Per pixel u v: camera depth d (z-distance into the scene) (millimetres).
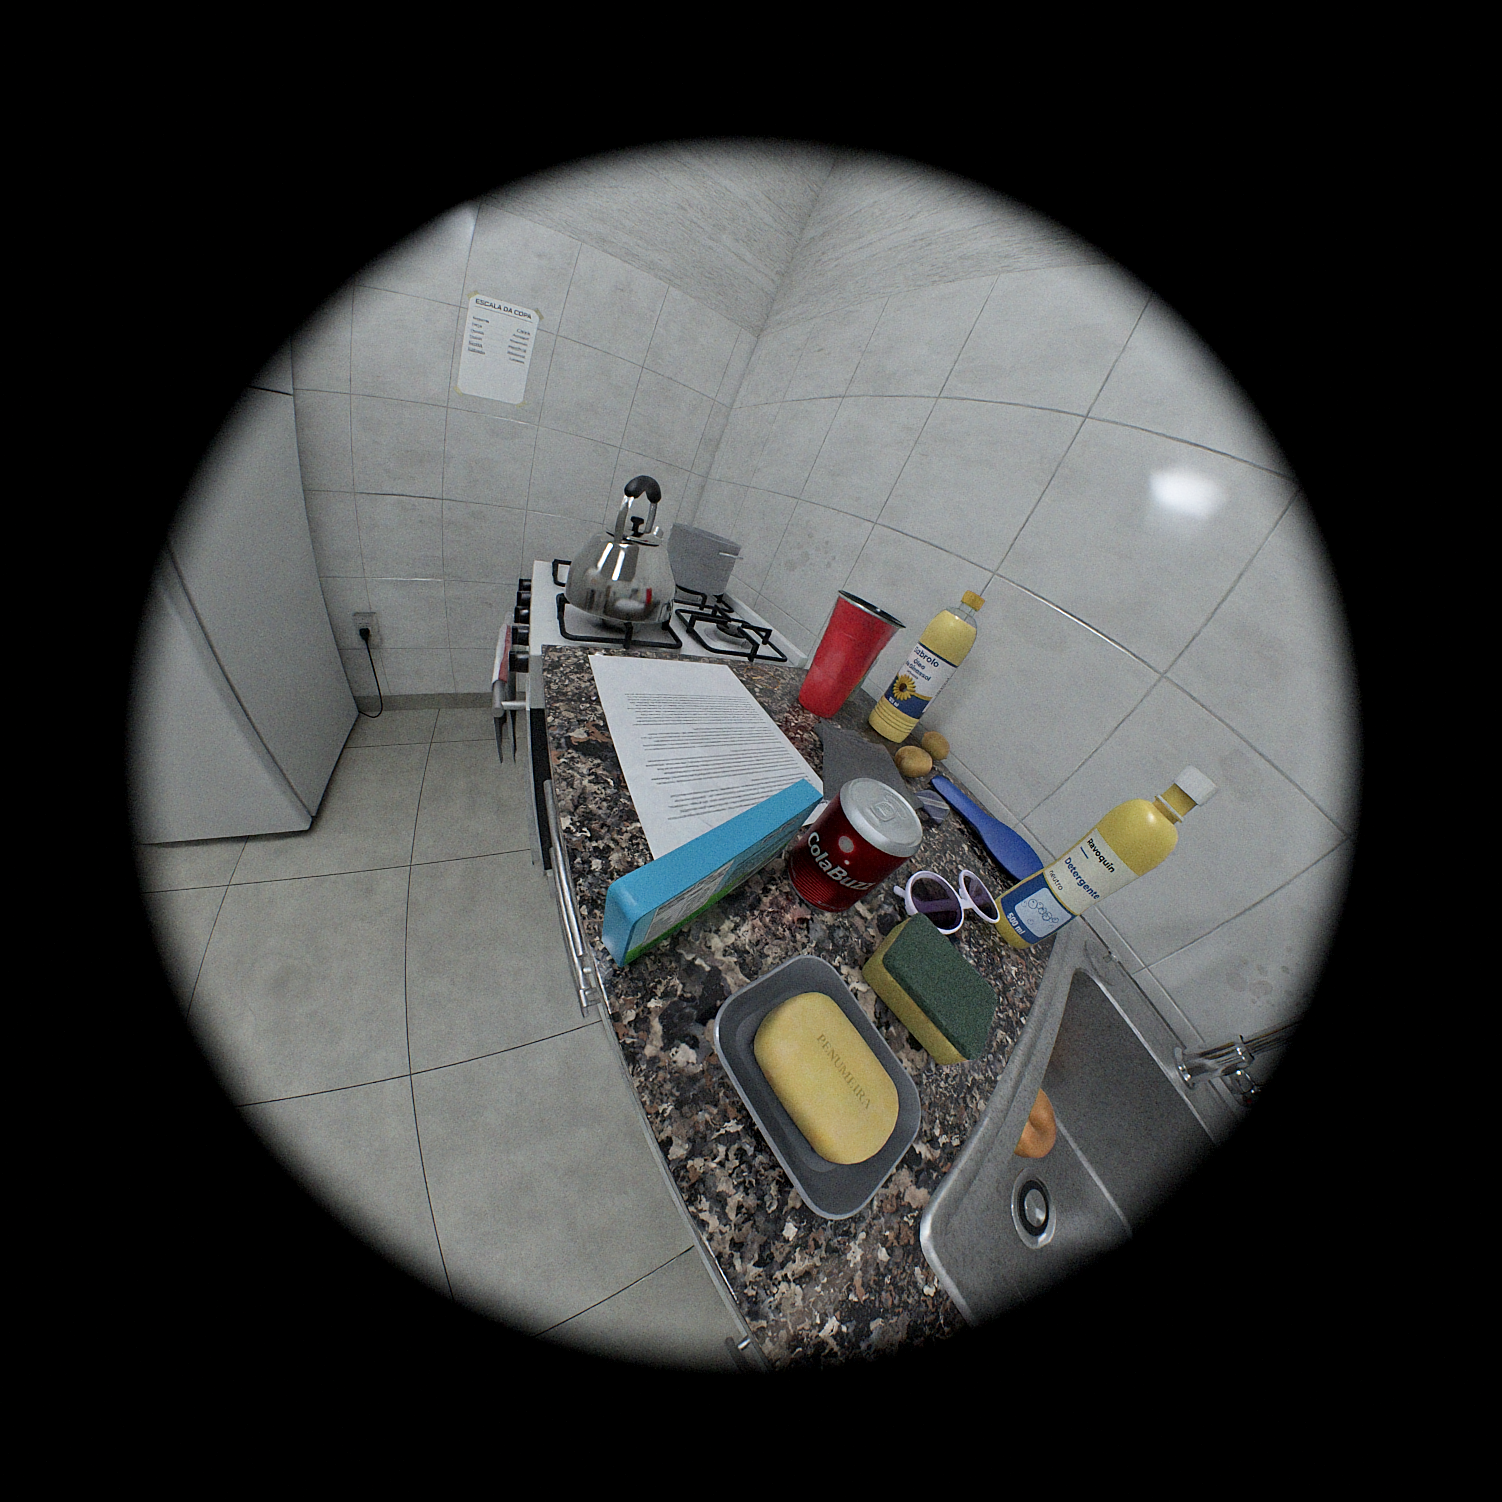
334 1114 319
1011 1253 140
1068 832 399
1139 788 318
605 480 1030
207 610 302
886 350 504
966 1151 123
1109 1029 245
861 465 628
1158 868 294
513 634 533
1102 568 326
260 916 469
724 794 297
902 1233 88
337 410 456
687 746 329
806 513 785
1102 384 248
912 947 202
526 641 543
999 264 271
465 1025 592
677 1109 119
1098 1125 220
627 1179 479
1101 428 272
